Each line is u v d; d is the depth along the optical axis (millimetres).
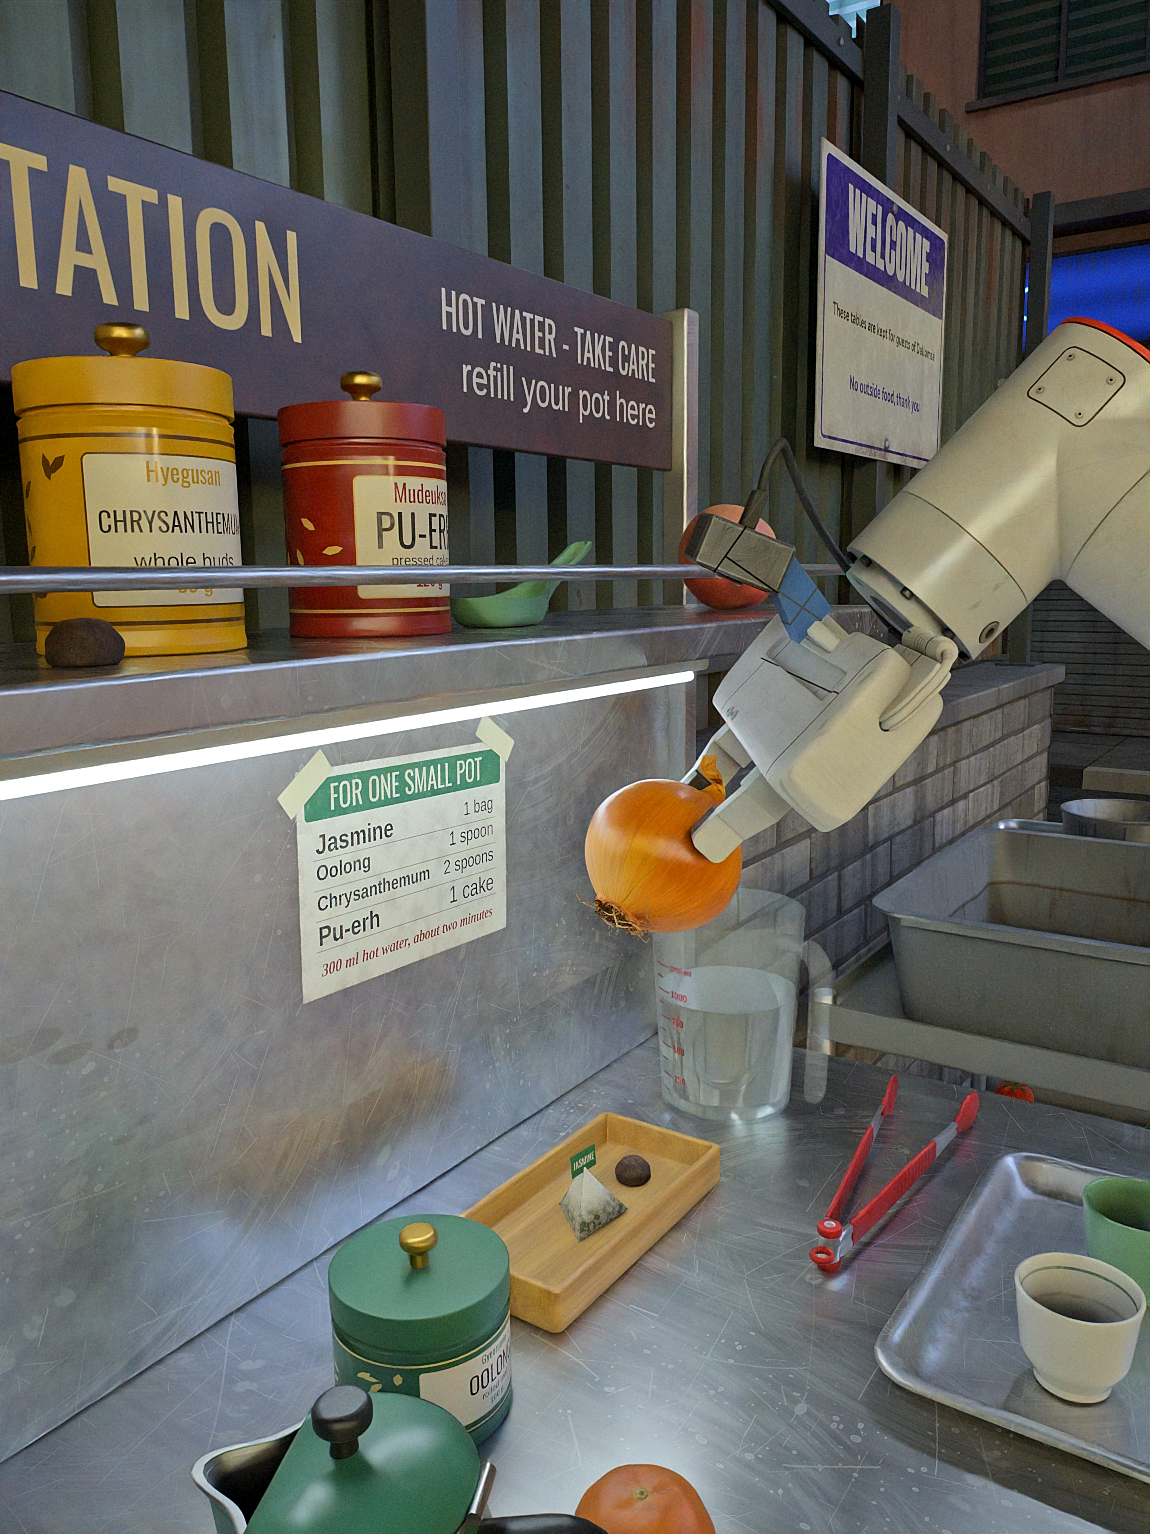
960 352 2301
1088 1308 655
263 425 874
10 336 529
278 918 701
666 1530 484
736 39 1427
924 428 1959
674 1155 871
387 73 949
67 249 547
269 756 684
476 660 504
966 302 2284
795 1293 722
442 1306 582
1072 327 498
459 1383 586
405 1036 808
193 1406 629
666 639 641
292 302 662
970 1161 880
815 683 513
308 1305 716
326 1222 770
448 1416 462
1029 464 488
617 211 1244
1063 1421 608
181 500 441
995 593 501
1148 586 473
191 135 825
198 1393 640
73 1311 615
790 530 1688
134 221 575
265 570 412
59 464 429
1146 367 477
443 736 814
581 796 968
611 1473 515
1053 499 489
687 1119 955
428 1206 828
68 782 474
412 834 795
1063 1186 827
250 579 406
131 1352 649
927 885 1331
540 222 1135
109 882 602
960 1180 853
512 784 886
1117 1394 628
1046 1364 617
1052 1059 1098
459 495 986
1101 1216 697
